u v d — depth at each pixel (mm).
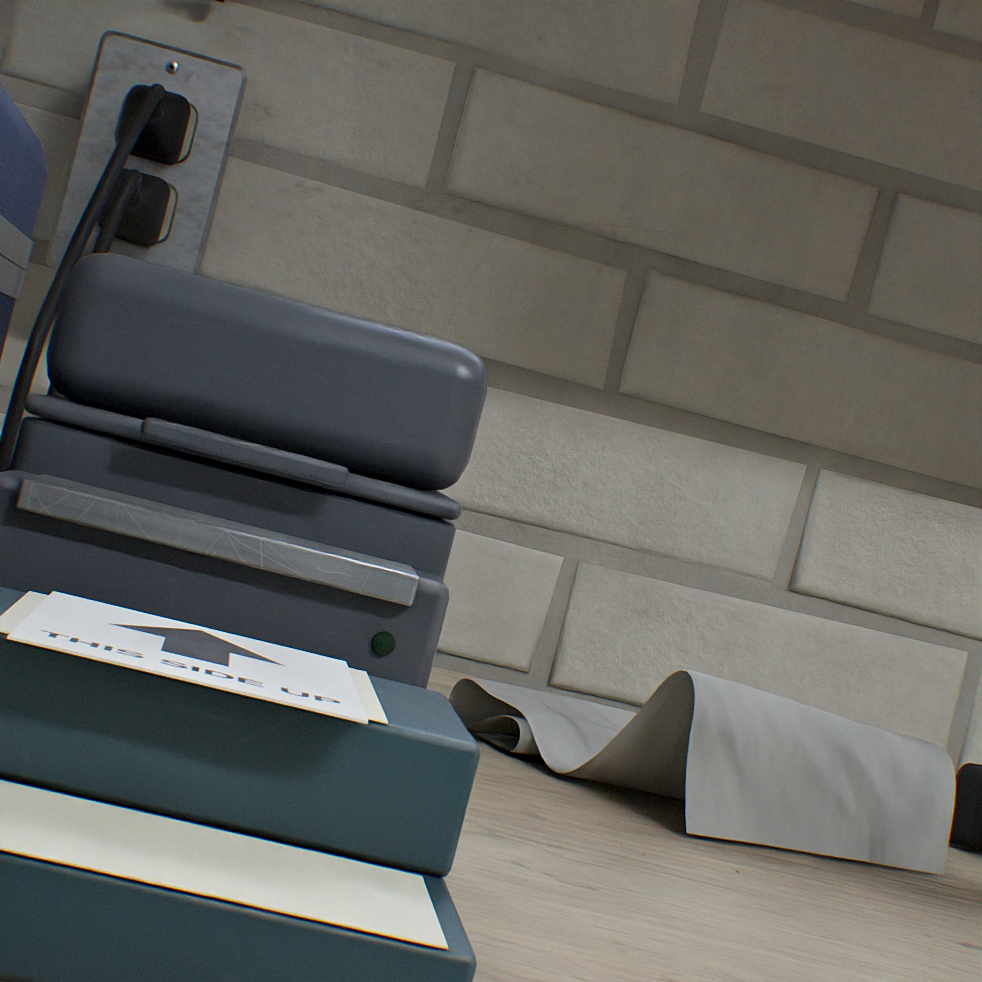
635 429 1032
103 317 589
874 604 1050
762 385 1038
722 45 1029
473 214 1019
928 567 1053
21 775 393
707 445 1037
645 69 1024
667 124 1028
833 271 1040
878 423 1046
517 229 1022
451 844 405
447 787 404
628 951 485
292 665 445
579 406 1030
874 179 1044
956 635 1060
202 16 997
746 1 1030
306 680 425
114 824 378
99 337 589
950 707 1058
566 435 1028
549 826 631
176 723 397
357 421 597
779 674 1045
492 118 1015
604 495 1031
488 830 597
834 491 1045
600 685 1034
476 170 1015
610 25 1021
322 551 552
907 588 1052
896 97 1042
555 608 1033
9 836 348
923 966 560
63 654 393
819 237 1038
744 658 1043
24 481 540
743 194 1032
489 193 1016
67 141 991
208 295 594
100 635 413
